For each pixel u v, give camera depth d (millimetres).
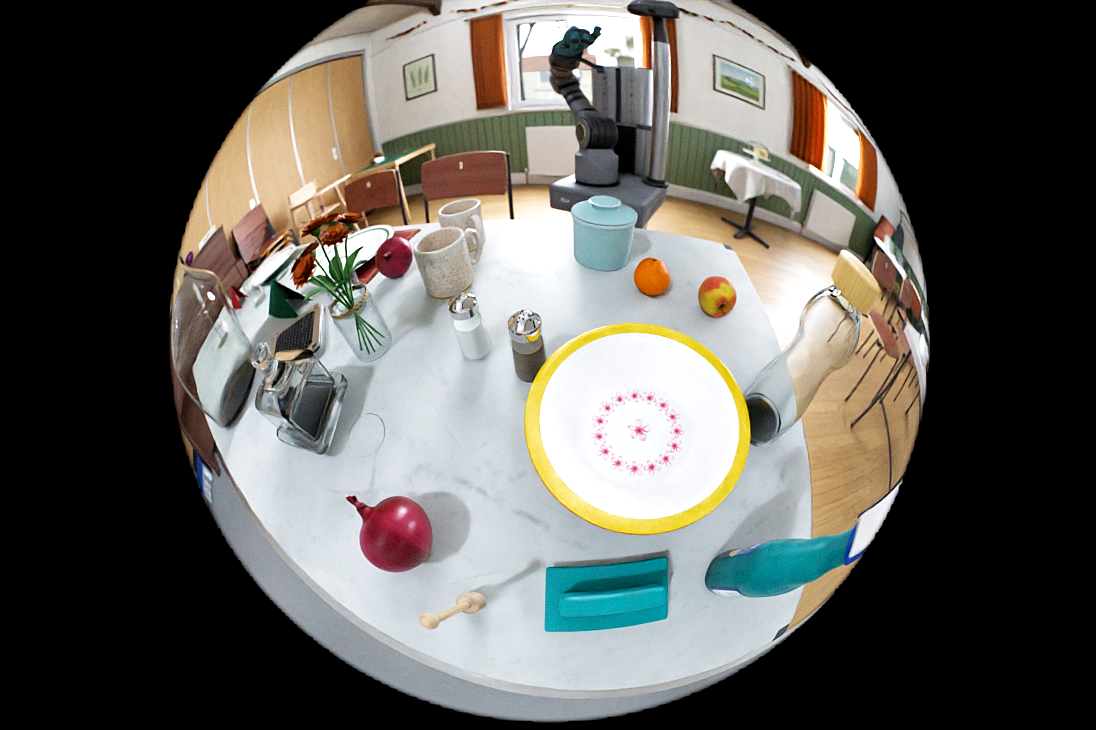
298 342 357
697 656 89
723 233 2159
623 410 288
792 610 75
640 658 107
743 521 191
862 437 735
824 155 1468
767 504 195
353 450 262
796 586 65
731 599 132
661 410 284
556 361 283
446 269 396
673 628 127
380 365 348
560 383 278
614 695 252
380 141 2646
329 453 254
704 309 372
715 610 129
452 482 246
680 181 2606
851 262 104
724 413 242
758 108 1576
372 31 1156
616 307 403
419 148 2414
